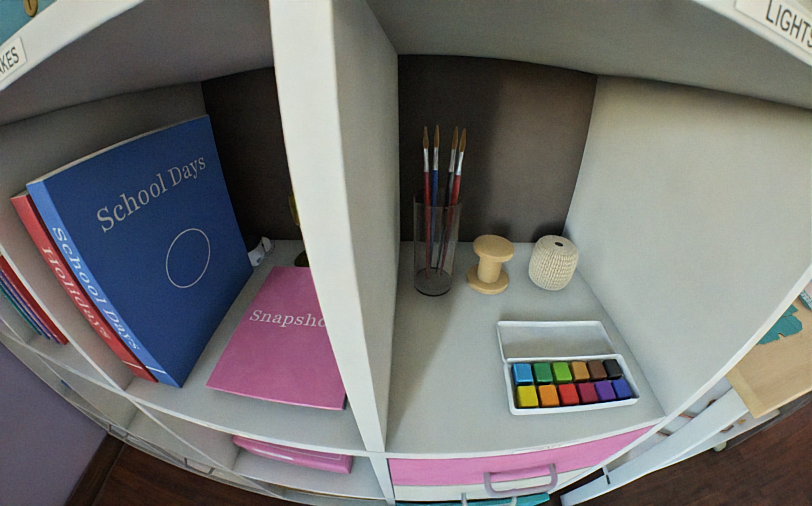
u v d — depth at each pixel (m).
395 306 0.399
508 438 0.234
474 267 0.463
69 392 0.485
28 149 0.137
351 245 0.099
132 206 0.214
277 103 0.413
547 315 0.374
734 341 0.152
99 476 0.519
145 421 0.487
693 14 0.051
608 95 0.340
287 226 0.545
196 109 0.390
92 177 0.164
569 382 0.278
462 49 0.289
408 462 0.247
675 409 0.205
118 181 0.194
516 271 0.463
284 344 0.322
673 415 0.213
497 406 0.266
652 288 0.275
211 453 0.391
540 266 0.406
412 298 0.416
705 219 0.196
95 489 0.485
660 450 0.332
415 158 0.461
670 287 0.245
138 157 0.215
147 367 0.250
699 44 0.074
